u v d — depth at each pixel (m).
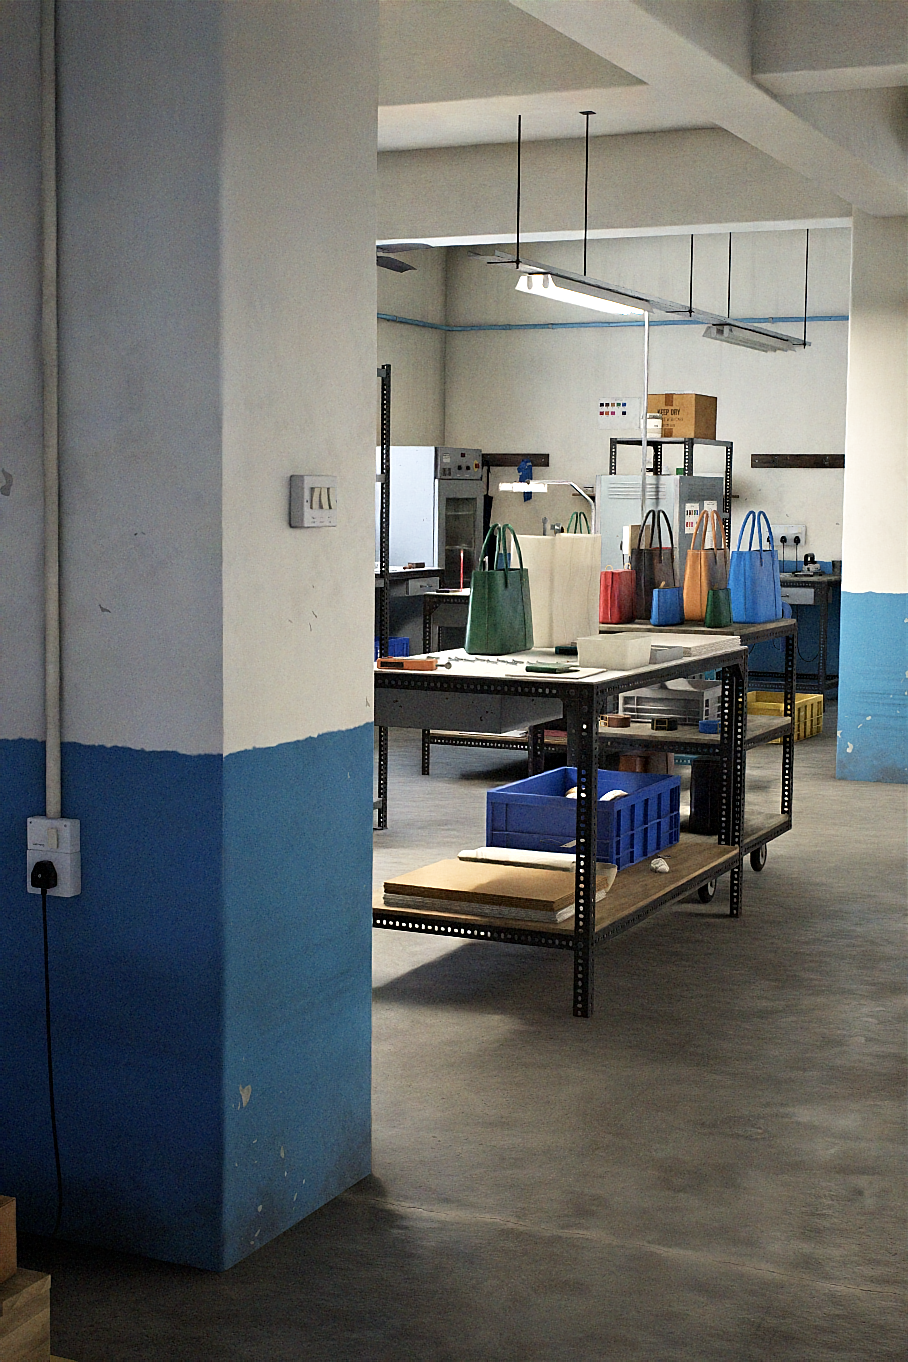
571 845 5.404
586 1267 3.318
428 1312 3.129
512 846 5.719
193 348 3.156
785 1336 3.053
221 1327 3.063
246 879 3.280
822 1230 3.497
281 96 3.257
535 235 9.738
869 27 5.842
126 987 3.313
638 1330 3.070
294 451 3.356
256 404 3.234
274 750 3.345
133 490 3.227
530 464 13.376
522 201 9.671
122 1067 3.332
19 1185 3.444
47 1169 3.415
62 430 3.277
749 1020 4.896
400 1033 4.743
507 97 6.357
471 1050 4.605
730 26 5.790
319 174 3.389
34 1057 3.409
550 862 5.401
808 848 7.305
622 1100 4.237
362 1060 3.707
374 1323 3.085
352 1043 3.665
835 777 9.166
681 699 6.525
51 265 3.233
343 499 3.526
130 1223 3.349
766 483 12.739
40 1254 3.347
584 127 9.252
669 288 12.909
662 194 9.366
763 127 6.711
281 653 3.350
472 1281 3.254
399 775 9.071
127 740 3.270
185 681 3.213
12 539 3.339
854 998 5.123
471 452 12.578
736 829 6.104
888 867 6.946
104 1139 3.359
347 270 3.498
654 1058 4.556
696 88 6.082
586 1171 3.790
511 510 13.515
